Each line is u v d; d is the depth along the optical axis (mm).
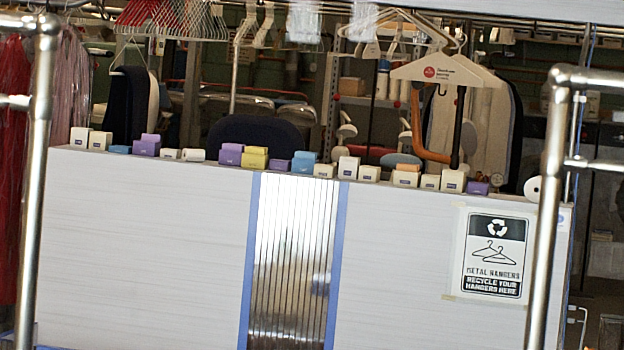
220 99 10455
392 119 11647
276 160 4961
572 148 4779
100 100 8233
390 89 10446
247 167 4952
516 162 10458
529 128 12829
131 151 5063
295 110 10370
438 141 10378
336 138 10804
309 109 10359
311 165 4935
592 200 12773
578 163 3083
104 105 7741
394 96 10440
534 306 3117
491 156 10312
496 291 4763
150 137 5084
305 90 14189
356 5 7426
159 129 11295
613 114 12741
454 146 8139
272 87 14253
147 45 7980
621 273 12747
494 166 10311
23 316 3347
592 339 10861
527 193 4763
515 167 10462
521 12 4843
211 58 14355
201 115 13170
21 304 3346
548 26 7245
